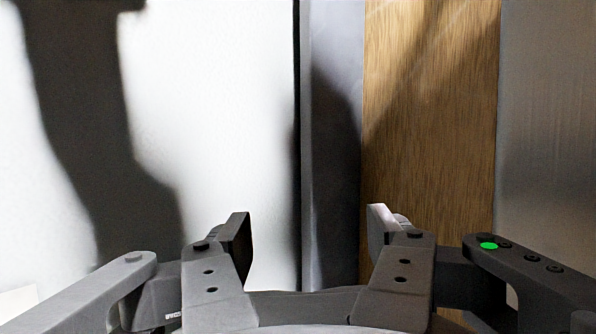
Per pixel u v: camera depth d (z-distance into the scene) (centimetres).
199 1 21.8
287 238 29.6
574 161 14.1
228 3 23.1
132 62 19.7
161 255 22.3
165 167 21.7
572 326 6.9
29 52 16.6
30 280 17.8
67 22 17.4
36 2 16.5
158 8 20.2
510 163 15.7
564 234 14.7
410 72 26.8
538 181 15.1
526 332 8.6
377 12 28.0
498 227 16.4
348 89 28.6
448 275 10.6
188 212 23.2
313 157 26.9
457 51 24.2
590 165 13.8
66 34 17.5
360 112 30.0
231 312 6.4
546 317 8.0
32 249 17.7
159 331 11.0
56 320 7.9
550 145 14.6
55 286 18.6
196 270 8.7
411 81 26.9
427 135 26.6
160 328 11.0
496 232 16.6
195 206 23.5
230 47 23.6
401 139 28.1
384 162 29.5
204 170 23.6
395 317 5.9
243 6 23.9
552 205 14.8
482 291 10.3
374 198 30.7
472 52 23.6
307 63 25.7
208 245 11.4
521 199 15.6
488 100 23.3
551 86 14.3
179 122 21.9
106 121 19.2
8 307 17.0
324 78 26.5
